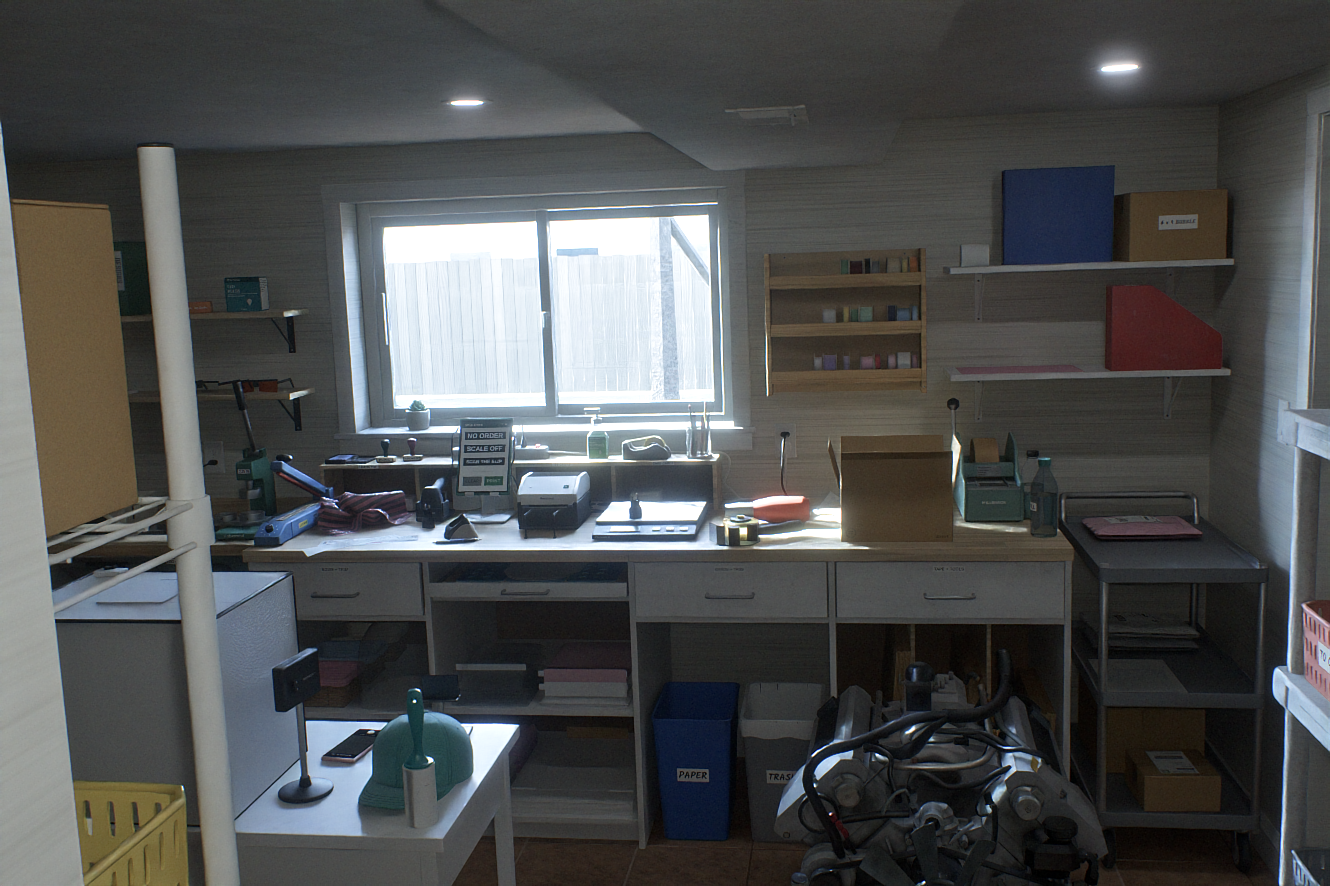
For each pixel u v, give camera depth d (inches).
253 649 87.09
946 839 109.02
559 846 144.87
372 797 85.39
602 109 132.25
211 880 38.66
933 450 144.65
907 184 155.46
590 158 160.26
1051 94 133.18
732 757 146.83
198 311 164.29
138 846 35.78
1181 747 143.87
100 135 139.95
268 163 166.07
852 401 160.30
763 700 153.45
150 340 171.98
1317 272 119.27
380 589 142.44
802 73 73.07
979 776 115.06
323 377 169.40
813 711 152.64
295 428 170.81
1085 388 156.18
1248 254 139.35
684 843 144.51
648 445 158.50
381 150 163.76
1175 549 139.96
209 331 170.64
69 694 83.22
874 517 136.32
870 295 157.78
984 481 147.49
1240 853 132.26
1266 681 135.59
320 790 87.56
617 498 159.18
